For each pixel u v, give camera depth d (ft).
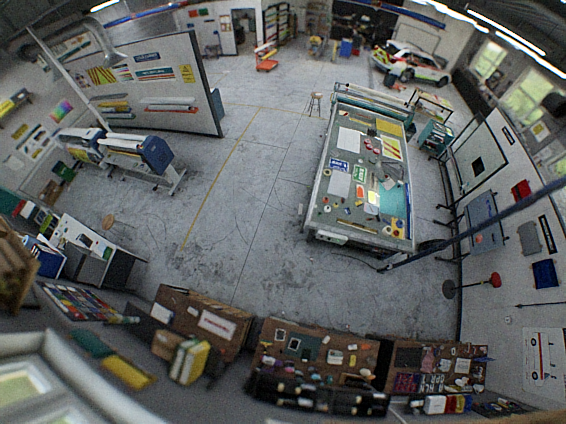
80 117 11.906
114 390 1.898
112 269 7.177
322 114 15.880
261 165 13.001
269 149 13.689
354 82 19.430
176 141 14.117
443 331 8.326
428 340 7.686
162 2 13.789
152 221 10.920
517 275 5.583
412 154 14.322
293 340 6.054
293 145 13.937
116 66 8.716
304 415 3.396
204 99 10.918
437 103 14.272
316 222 8.043
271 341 5.984
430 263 10.229
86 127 13.003
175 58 8.247
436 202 12.266
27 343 1.666
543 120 10.012
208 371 4.090
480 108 18.189
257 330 8.595
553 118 8.292
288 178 12.575
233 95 17.134
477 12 3.814
